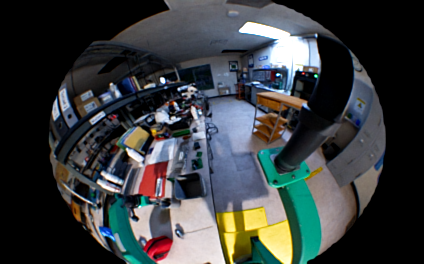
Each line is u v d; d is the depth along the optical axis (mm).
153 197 356
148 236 153
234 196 939
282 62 1359
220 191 1020
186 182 428
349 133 495
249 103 3407
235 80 4241
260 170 1165
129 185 404
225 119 2503
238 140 1741
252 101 3051
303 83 1072
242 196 921
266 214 668
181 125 853
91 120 195
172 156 599
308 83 1038
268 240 174
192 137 755
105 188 255
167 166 537
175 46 1260
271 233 208
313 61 587
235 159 1399
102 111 271
